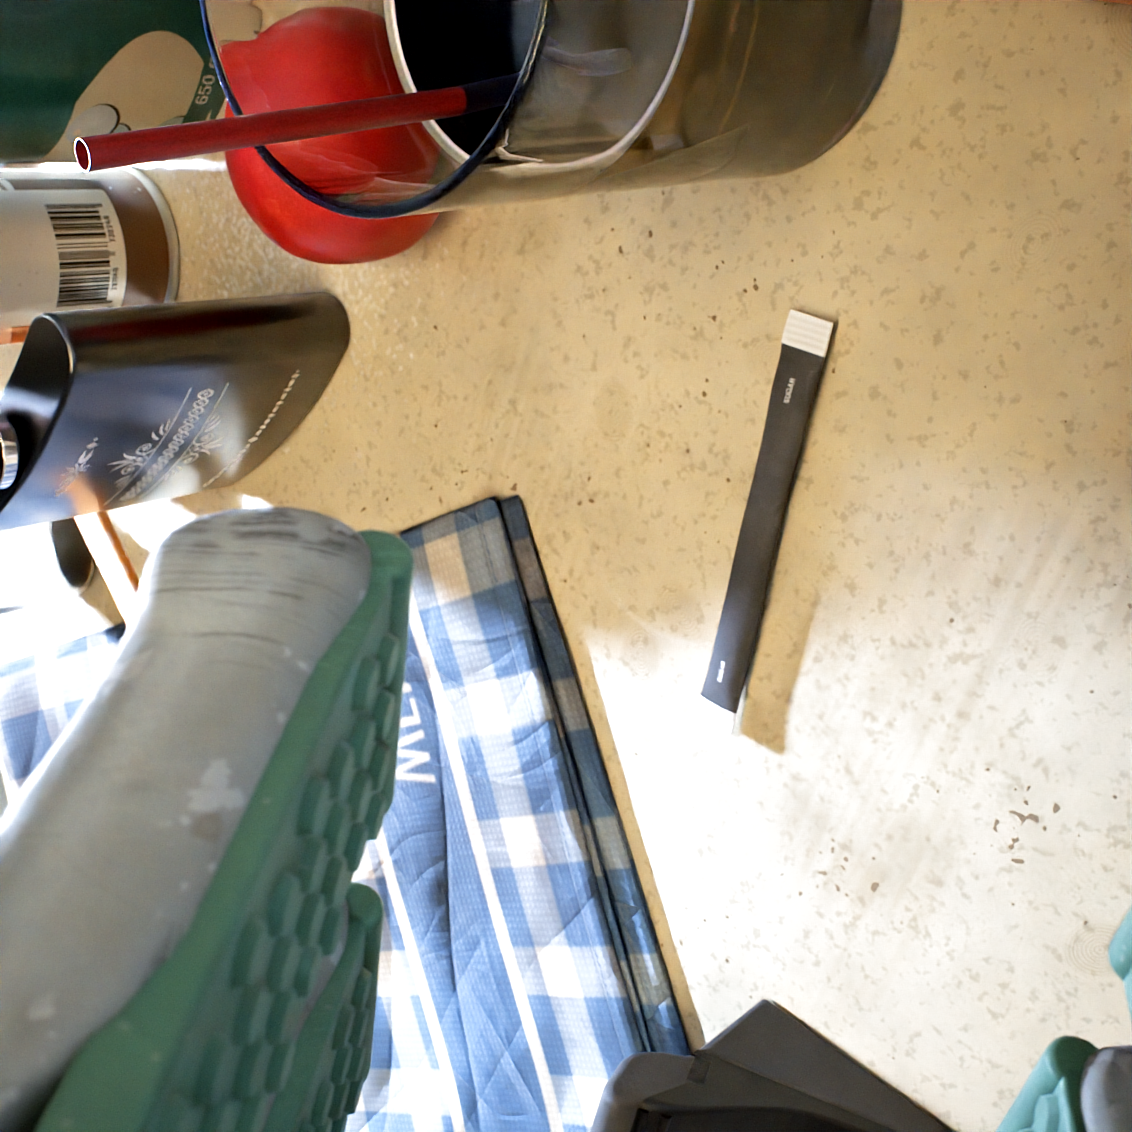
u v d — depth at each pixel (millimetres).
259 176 367
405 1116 493
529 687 411
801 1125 357
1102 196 291
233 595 70
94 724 65
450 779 445
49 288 451
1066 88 291
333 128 267
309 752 65
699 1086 355
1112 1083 92
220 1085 58
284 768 64
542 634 410
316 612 71
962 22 302
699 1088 355
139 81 408
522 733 417
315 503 466
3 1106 50
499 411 407
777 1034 377
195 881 58
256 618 69
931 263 317
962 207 310
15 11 370
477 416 413
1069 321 301
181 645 69
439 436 424
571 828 412
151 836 59
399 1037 488
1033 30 293
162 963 56
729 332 354
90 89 399
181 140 247
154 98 417
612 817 408
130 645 70
